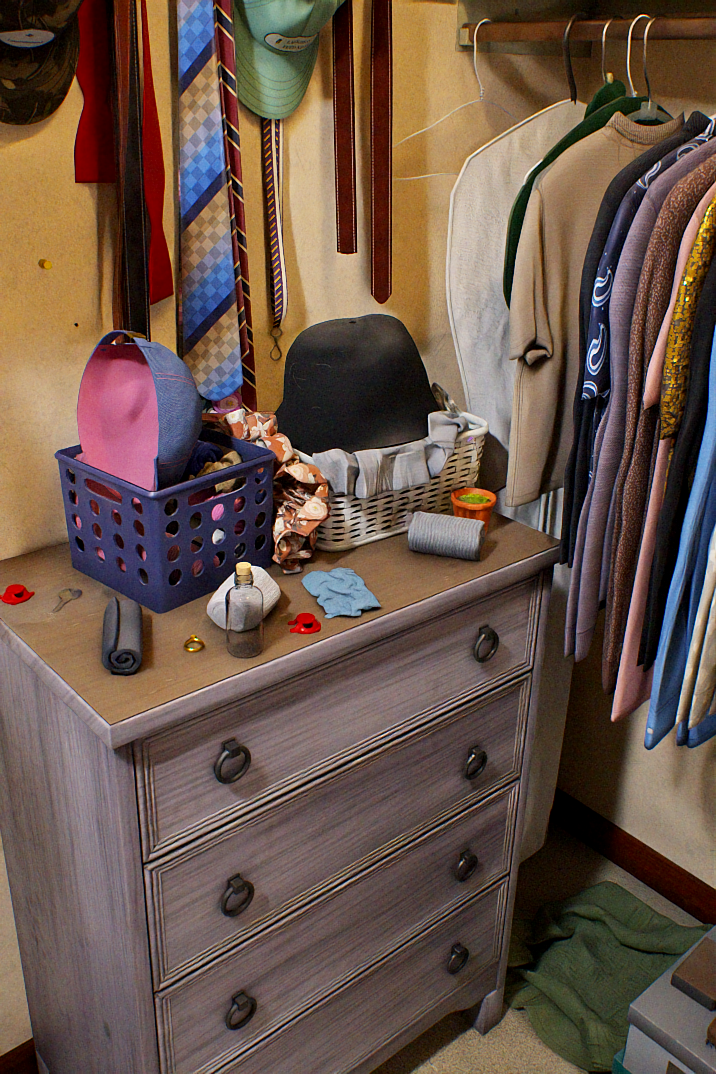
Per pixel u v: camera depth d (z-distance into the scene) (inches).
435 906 57.25
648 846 79.03
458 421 51.51
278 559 47.14
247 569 40.07
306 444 50.20
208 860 43.50
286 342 56.94
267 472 46.81
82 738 40.21
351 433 49.59
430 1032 66.86
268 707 42.76
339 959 52.67
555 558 52.37
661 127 50.91
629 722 77.35
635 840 79.72
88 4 43.21
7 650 44.91
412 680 48.74
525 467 52.88
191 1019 46.35
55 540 51.50
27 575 47.58
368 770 48.84
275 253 53.33
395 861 52.96
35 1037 60.20
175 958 44.22
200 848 42.84
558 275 49.47
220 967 46.40
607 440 45.57
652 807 77.75
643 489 46.50
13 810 50.99
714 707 46.74
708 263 40.57
